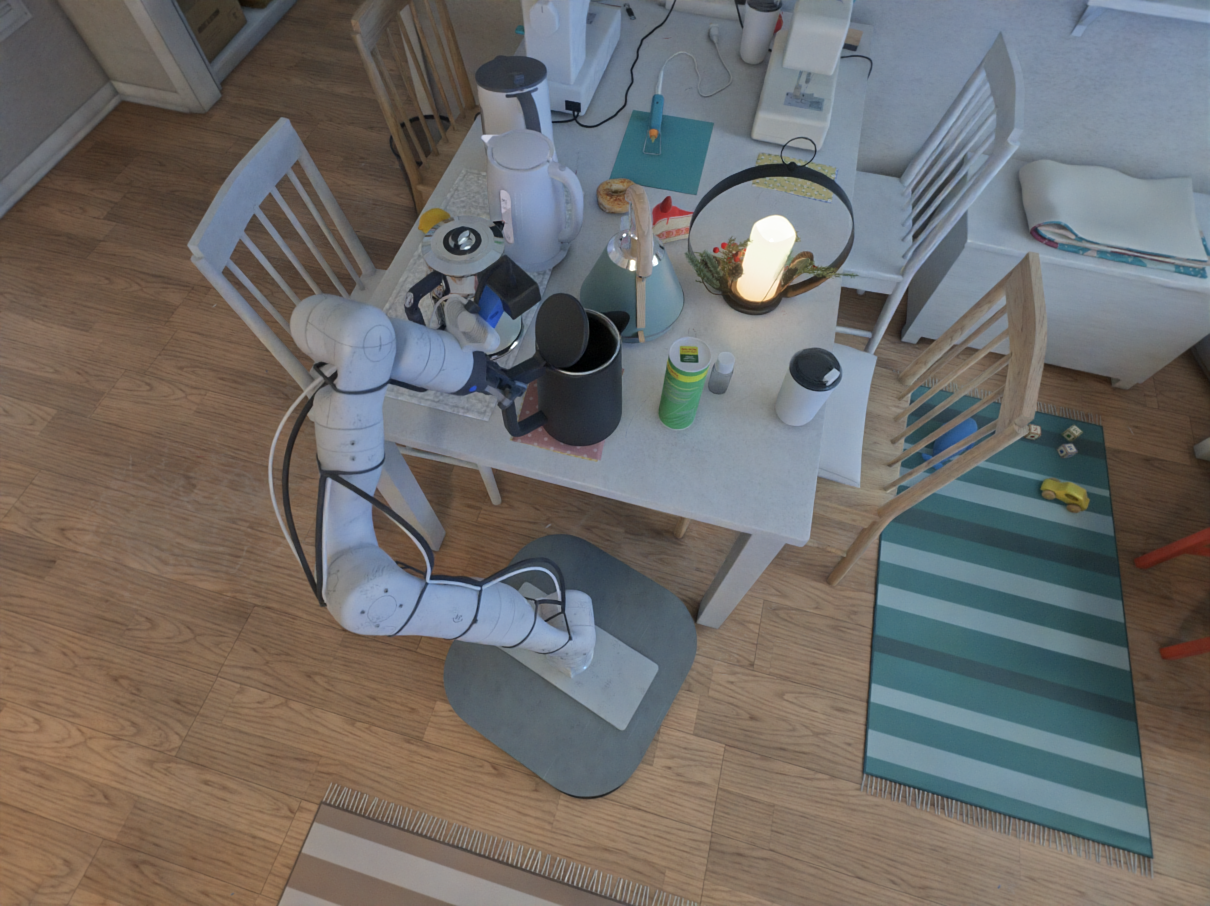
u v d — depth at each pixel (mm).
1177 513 1856
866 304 2220
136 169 2505
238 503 1836
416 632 802
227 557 1759
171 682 1602
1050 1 1596
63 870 1412
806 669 1635
